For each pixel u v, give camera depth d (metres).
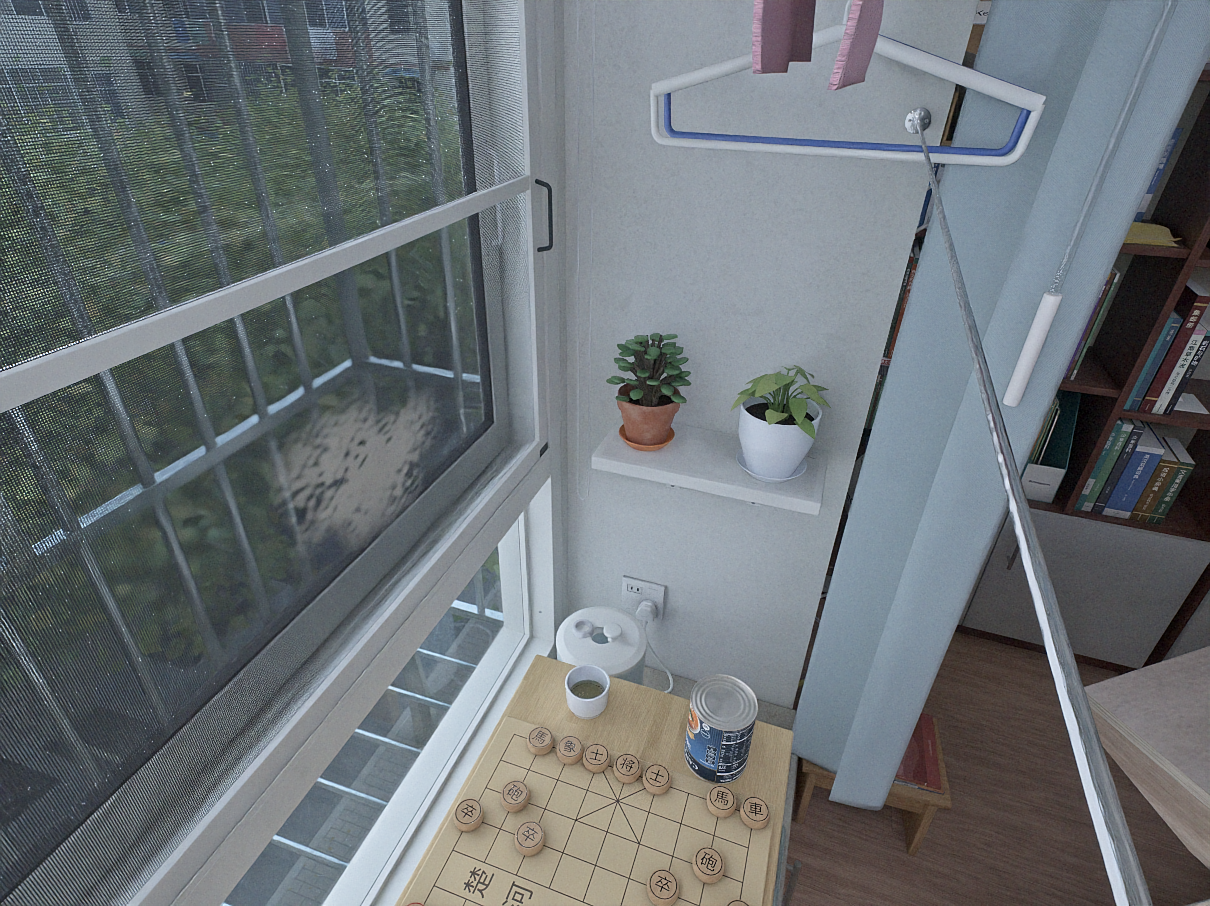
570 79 0.930
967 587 0.883
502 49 0.791
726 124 0.894
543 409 1.104
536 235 0.952
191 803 0.568
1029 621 2.016
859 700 1.089
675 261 1.004
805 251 0.938
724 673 1.393
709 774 0.925
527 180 0.899
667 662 1.433
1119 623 1.928
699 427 1.129
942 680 2.014
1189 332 1.574
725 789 0.897
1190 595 1.847
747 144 0.685
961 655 2.096
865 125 0.845
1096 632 1.964
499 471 1.007
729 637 1.339
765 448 0.949
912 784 1.484
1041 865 1.585
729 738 0.881
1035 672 2.050
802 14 0.493
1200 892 1.555
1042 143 0.662
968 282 0.745
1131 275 1.749
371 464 0.701
